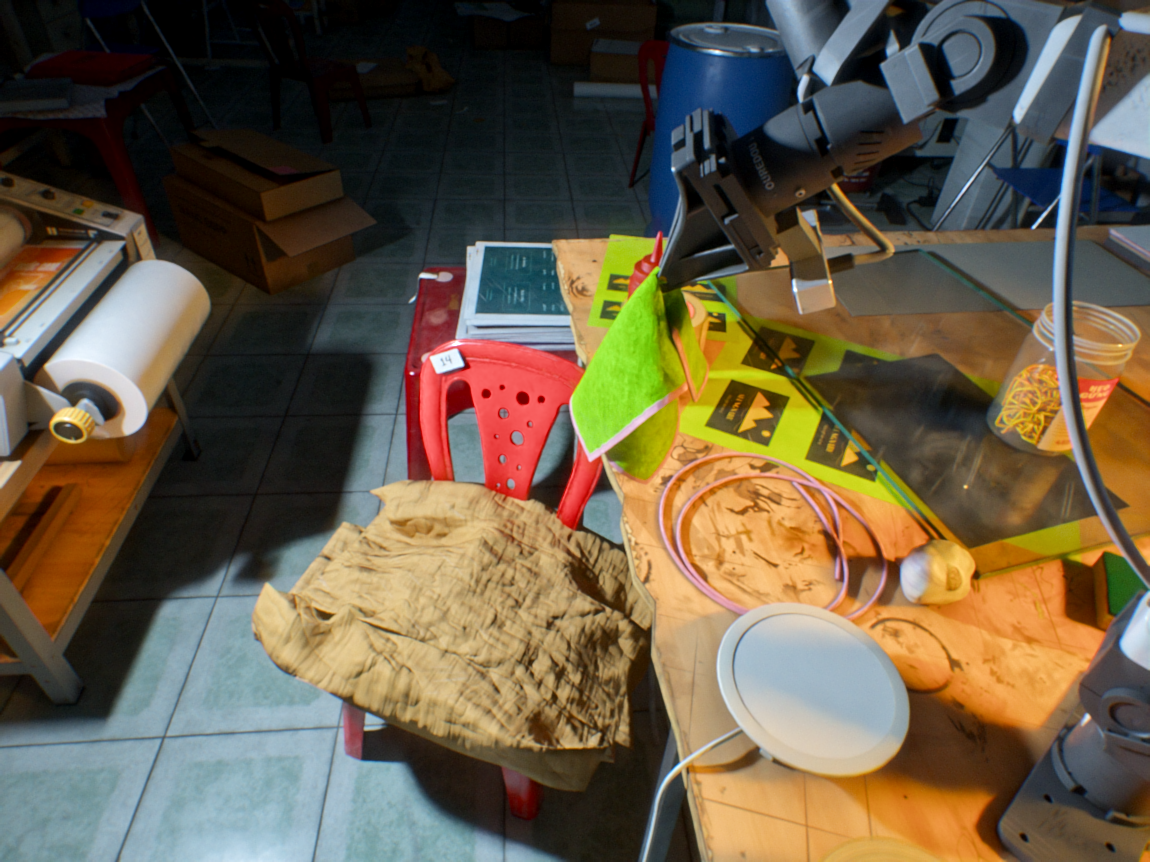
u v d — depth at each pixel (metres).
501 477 1.251
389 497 1.257
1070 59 0.345
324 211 2.449
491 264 1.560
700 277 0.550
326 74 3.547
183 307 1.330
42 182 3.129
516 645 1.055
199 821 1.187
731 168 0.459
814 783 0.530
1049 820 0.508
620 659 1.128
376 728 1.317
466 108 4.192
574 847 1.177
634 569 0.677
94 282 1.280
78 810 1.194
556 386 1.151
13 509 1.473
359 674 1.018
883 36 0.410
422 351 1.384
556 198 3.236
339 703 1.351
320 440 1.917
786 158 0.459
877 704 0.547
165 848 1.155
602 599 1.195
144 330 1.223
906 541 0.718
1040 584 0.683
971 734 0.565
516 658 1.043
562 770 0.956
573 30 4.899
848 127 0.440
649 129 3.198
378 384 2.117
